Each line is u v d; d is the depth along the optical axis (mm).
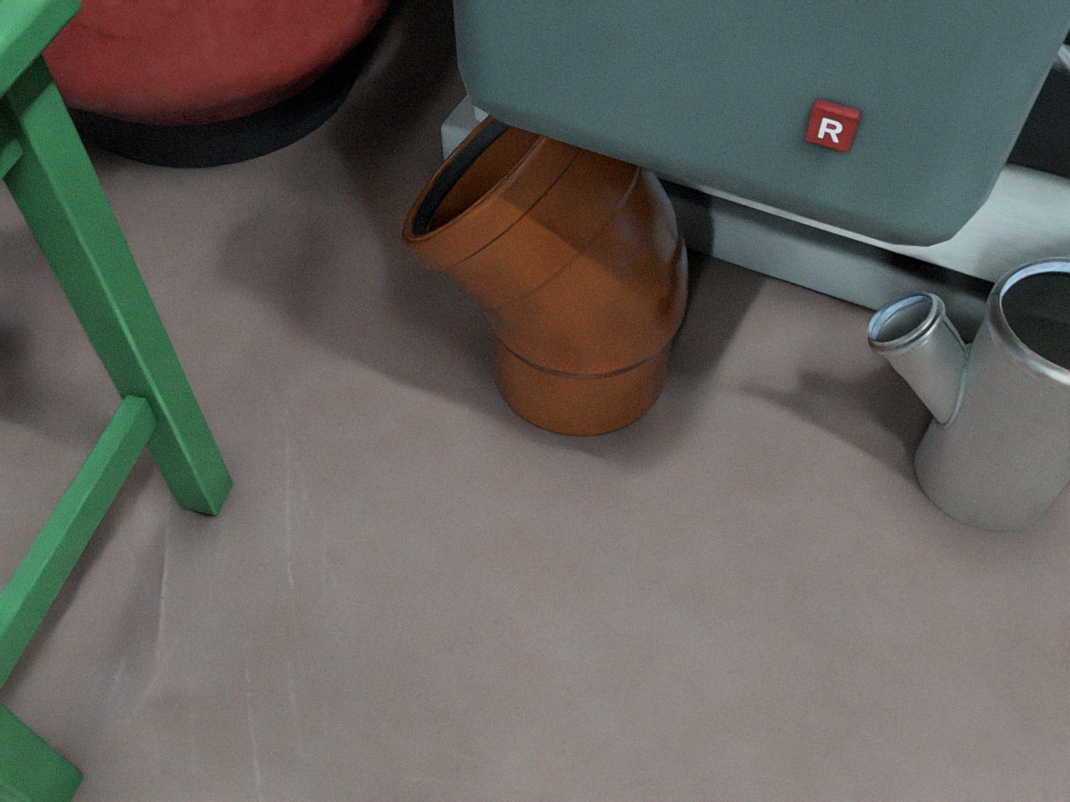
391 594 797
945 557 818
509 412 903
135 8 870
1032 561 816
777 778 713
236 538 826
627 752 723
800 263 969
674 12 479
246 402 909
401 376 927
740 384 923
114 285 629
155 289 991
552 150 696
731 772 715
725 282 999
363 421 897
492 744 727
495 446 881
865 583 803
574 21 507
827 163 502
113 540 825
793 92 482
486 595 796
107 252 615
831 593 798
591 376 814
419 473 864
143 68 916
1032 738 731
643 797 705
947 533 831
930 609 790
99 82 927
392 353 944
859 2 437
